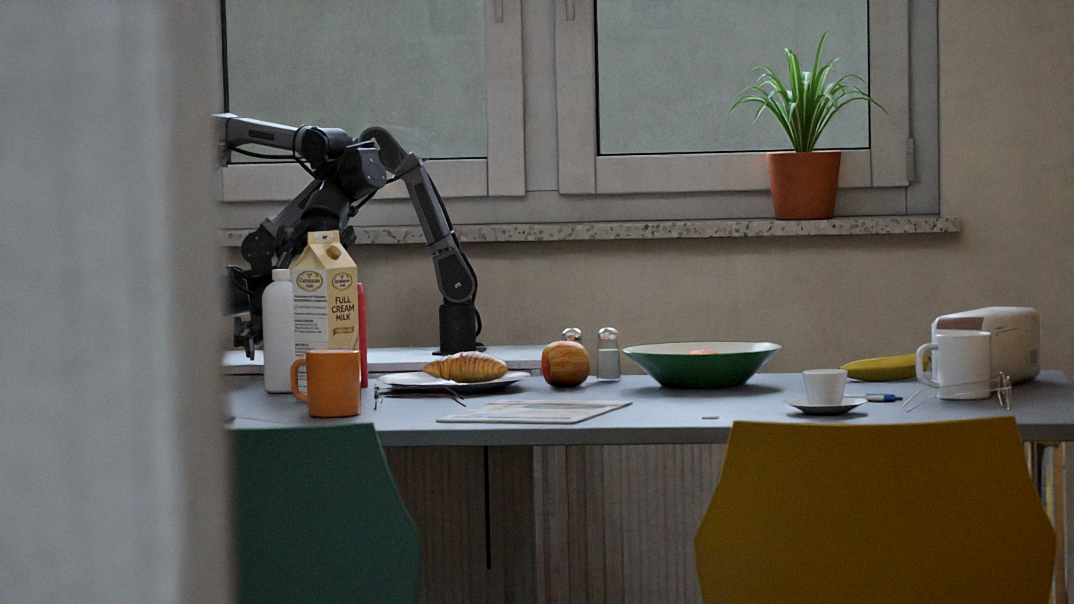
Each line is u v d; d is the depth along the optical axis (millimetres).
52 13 825
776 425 3159
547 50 5154
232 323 5132
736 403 4010
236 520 3294
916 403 3950
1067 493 4963
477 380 4353
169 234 826
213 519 869
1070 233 4930
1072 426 3649
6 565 839
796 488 3170
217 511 875
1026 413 3781
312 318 4179
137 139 825
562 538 4895
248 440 3264
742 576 3205
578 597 4989
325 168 4542
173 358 828
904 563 3176
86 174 827
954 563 3178
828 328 4995
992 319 4085
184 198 839
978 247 4952
